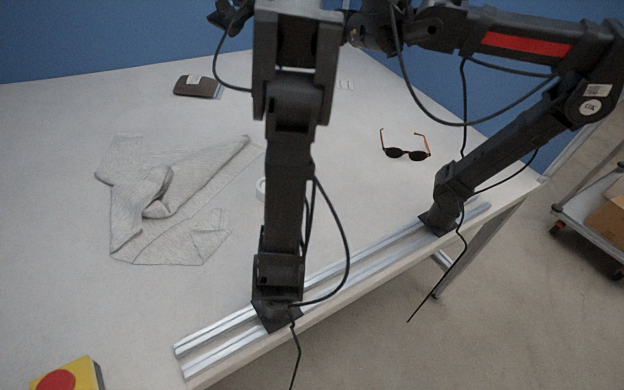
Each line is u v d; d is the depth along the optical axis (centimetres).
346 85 120.3
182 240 68.8
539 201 203.7
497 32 46.9
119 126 90.9
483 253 171.3
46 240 65.4
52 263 62.4
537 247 178.4
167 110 98.3
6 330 54.0
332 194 83.1
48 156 80.4
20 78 98.3
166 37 111.8
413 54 121.5
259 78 34.1
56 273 61.2
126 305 58.7
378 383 123.9
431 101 120.2
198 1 109.8
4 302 56.8
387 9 48.4
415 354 132.7
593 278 168.8
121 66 110.3
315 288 65.3
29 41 93.9
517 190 92.5
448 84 113.8
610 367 138.8
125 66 110.9
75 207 71.4
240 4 67.7
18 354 51.9
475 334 141.3
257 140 93.8
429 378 127.2
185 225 71.2
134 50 109.2
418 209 83.1
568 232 188.7
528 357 137.3
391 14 47.6
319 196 82.1
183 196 74.8
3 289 58.2
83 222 69.1
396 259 69.7
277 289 55.2
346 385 122.2
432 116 46.7
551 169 94.2
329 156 92.7
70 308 57.3
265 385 119.1
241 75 116.8
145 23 105.8
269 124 36.6
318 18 31.8
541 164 97.4
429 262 163.7
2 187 72.7
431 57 115.8
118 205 71.0
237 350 54.5
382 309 144.1
